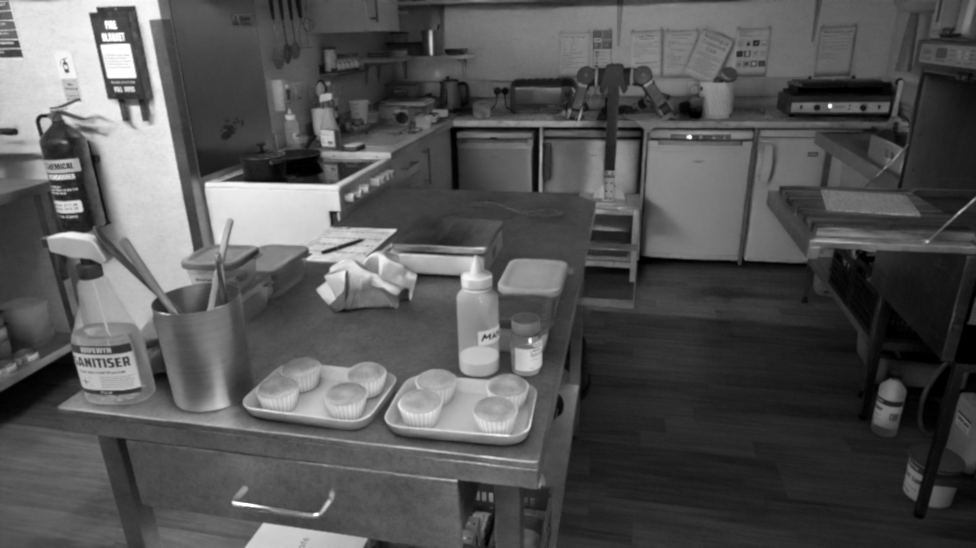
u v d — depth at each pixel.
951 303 1.751
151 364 1.069
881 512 2.015
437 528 0.932
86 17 2.437
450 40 4.534
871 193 2.093
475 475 0.883
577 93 3.631
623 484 2.169
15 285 2.984
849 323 3.276
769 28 4.086
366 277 1.324
